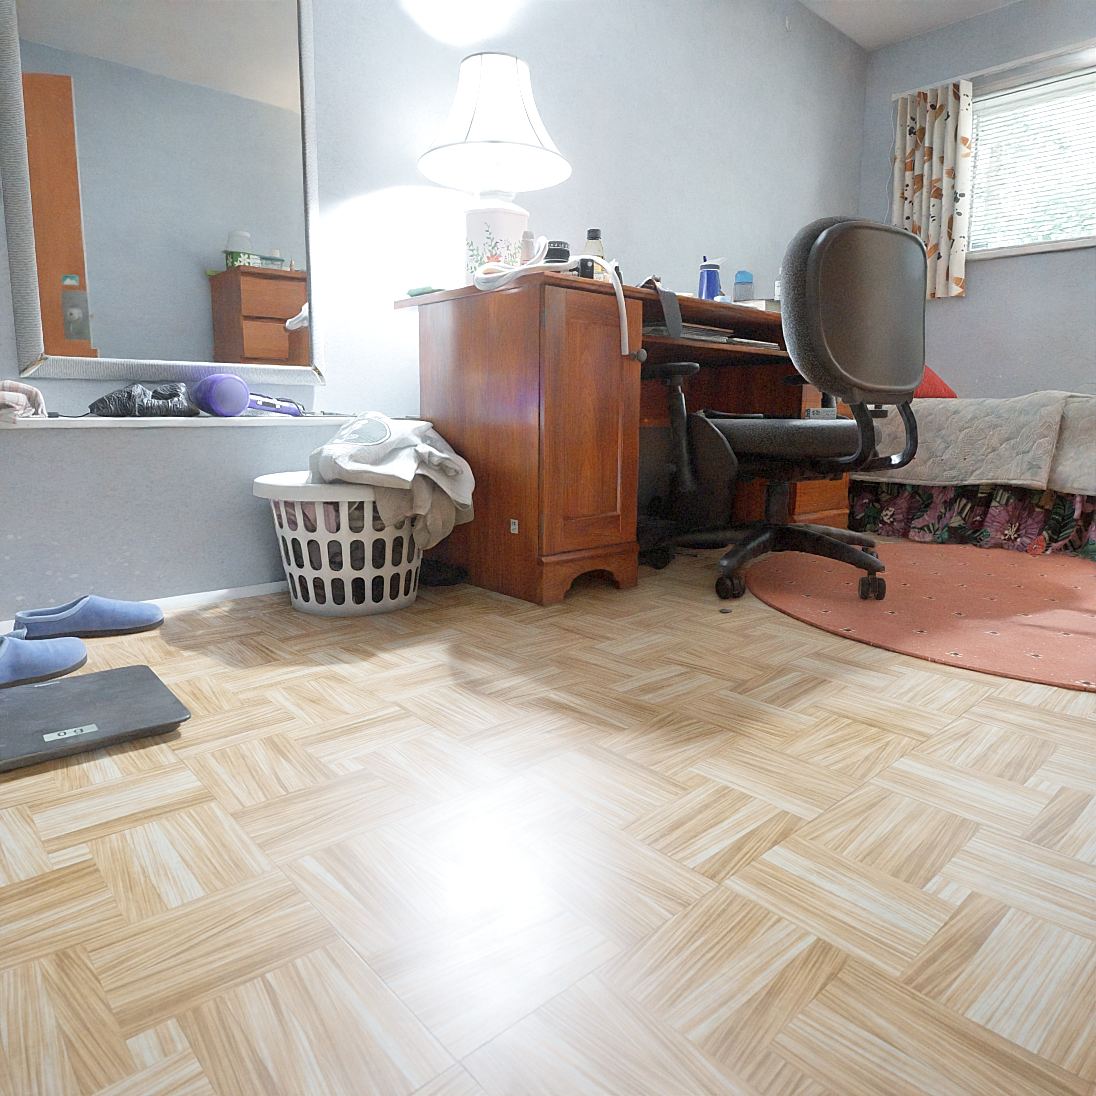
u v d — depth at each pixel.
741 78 3.109
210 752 0.981
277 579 1.876
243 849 0.764
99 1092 0.482
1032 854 0.762
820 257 1.625
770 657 1.392
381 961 0.609
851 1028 0.543
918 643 1.462
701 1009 0.562
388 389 2.202
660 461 2.812
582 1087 0.494
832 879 0.723
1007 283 3.423
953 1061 0.513
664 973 0.599
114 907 0.669
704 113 2.980
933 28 3.524
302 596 1.659
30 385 1.615
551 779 0.921
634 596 1.851
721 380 2.619
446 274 2.283
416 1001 0.567
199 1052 0.516
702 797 0.879
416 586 1.770
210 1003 0.561
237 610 1.686
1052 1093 0.486
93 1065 0.503
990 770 0.947
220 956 0.611
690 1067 0.510
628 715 1.119
